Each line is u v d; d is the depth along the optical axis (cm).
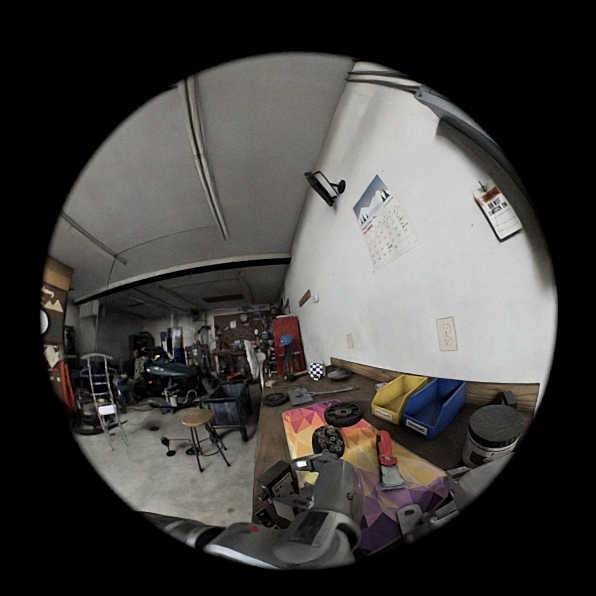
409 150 23.8
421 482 8.3
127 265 140.9
